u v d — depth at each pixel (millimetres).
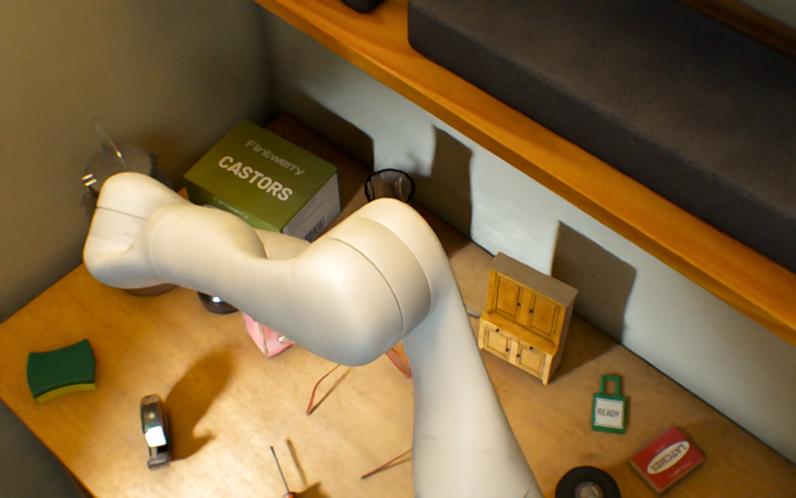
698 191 757
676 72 796
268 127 1679
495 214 1448
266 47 1609
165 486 1305
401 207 716
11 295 1479
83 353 1393
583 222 1312
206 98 1567
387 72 882
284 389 1387
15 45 1241
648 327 1356
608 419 1351
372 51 895
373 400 1375
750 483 1298
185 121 1560
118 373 1405
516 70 812
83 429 1355
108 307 1470
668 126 762
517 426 1350
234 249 763
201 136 1609
